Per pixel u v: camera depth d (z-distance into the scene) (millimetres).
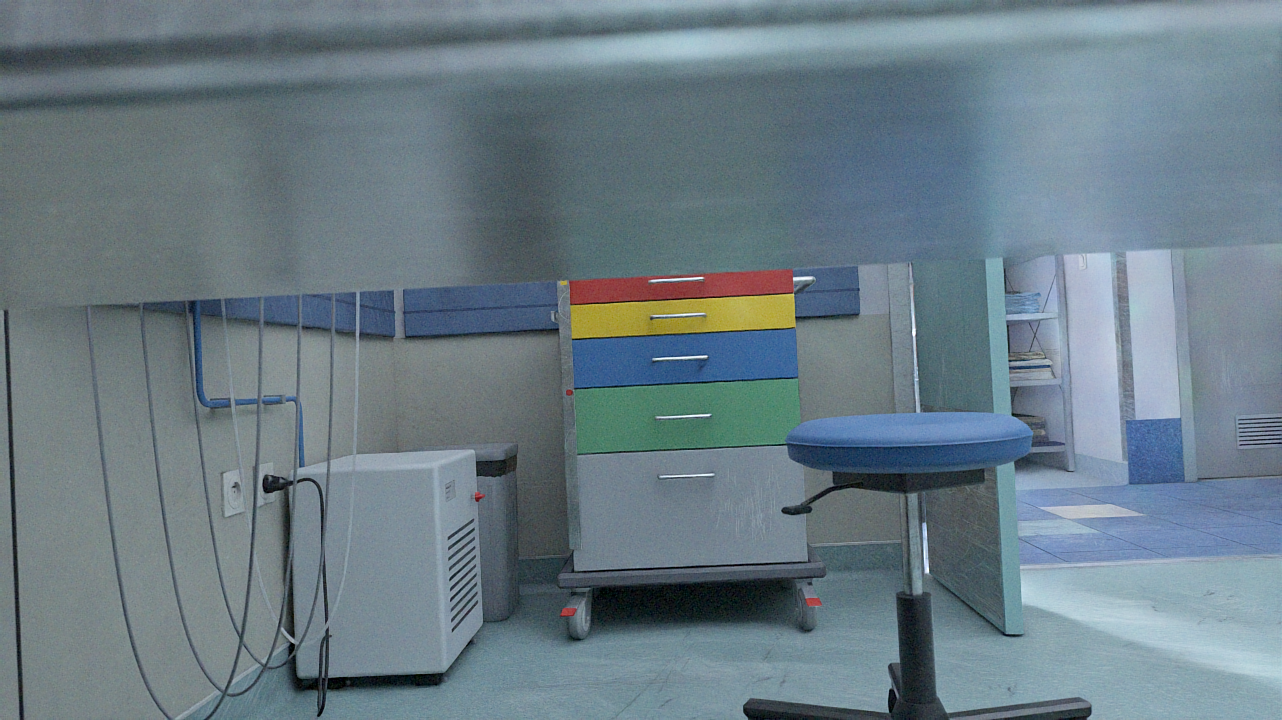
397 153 381
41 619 1237
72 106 303
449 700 1883
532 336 2815
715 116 349
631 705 1804
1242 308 4486
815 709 1463
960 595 2456
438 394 2820
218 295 892
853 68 300
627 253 731
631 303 2282
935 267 2537
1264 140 437
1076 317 4919
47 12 300
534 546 2804
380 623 1960
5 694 1165
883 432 1262
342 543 1966
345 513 1966
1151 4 292
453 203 493
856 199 540
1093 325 4723
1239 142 438
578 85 304
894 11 296
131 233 535
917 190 521
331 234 573
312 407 2181
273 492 1937
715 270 886
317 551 1967
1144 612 2270
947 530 2543
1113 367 4528
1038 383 5060
